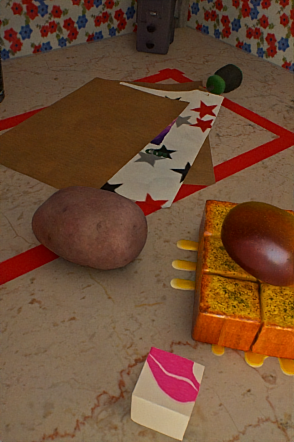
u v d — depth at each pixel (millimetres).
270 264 293
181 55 735
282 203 456
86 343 318
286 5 672
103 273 368
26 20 653
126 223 333
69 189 357
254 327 303
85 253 330
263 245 293
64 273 365
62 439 267
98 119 550
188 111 581
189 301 353
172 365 272
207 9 789
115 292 354
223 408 289
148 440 271
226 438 275
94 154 492
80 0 692
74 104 579
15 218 410
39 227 349
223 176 484
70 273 366
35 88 609
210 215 380
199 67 703
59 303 342
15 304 339
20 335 319
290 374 309
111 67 679
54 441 266
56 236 337
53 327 326
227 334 313
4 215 412
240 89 653
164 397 256
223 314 302
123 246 331
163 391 259
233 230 310
